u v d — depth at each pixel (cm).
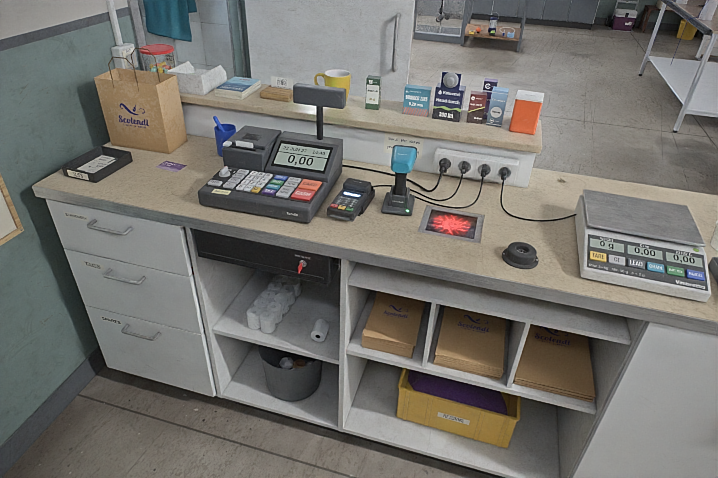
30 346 171.8
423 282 140.5
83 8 167.3
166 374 186.9
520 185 160.5
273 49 275.7
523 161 156.0
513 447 173.5
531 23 828.7
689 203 155.6
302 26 264.9
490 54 658.2
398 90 270.8
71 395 194.6
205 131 183.8
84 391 199.6
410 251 129.6
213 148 177.3
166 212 141.4
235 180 145.9
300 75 280.0
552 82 564.5
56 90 162.9
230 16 277.6
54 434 183.6
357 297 158.6
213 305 168.1
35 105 156.5
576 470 151.2
